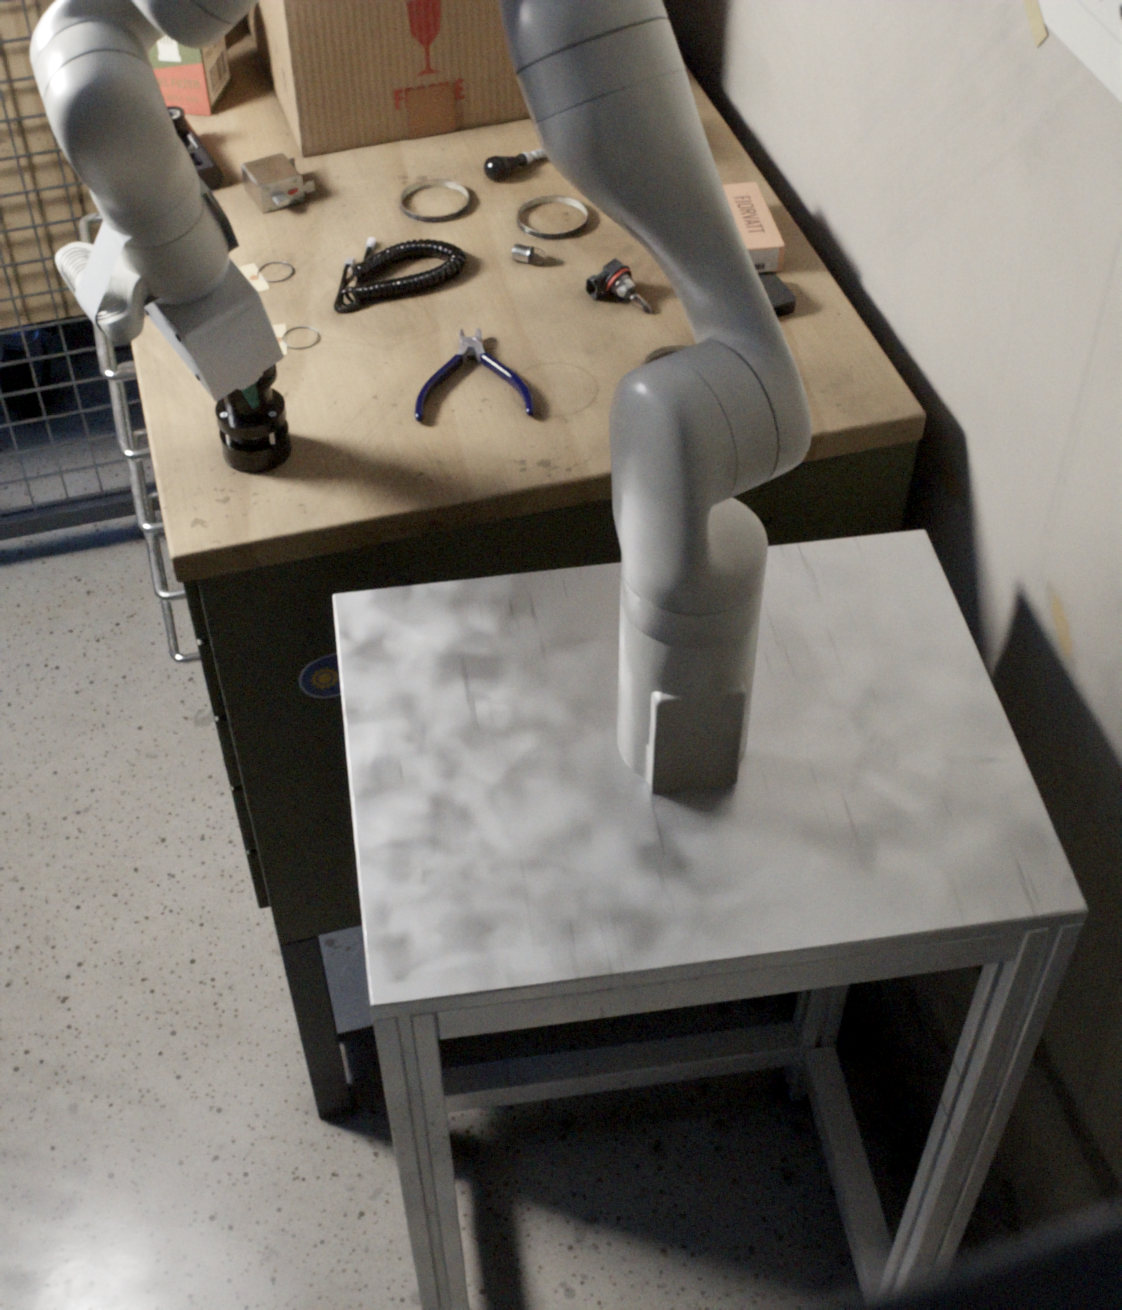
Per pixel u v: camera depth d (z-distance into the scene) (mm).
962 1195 1427
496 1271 1855
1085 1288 72
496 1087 1854
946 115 1346
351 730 1240
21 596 2576
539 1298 1834
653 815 1185
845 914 1127
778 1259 1860
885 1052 1971
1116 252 1148
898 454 1457
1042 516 1333
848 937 1114
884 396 1439
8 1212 1905
